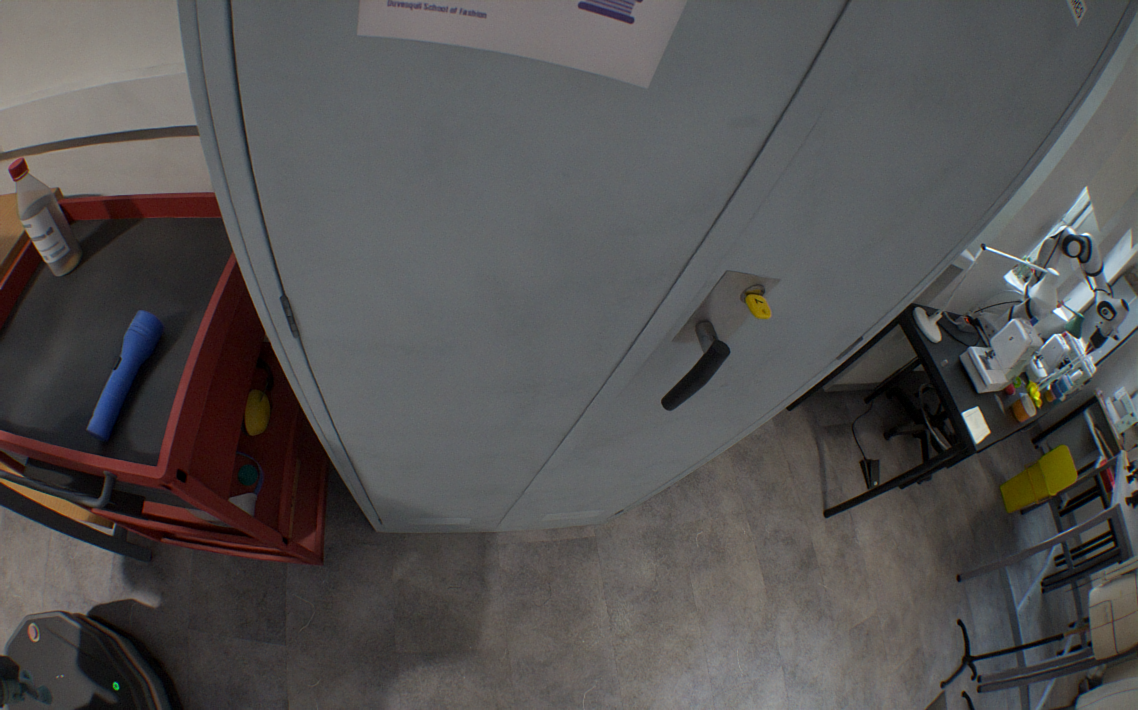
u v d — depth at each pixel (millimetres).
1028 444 2391
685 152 235
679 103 208
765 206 276
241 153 188
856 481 1604
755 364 477
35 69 288
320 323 318
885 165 246
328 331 328
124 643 502
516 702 864
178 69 414
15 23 198
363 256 270
